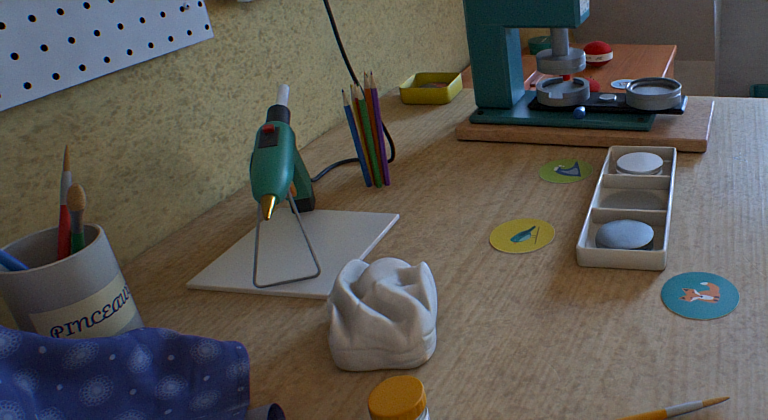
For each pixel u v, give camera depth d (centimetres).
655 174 77.0
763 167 79.8
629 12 217.2
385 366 50.5
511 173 81.6
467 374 50.0
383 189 79.3
